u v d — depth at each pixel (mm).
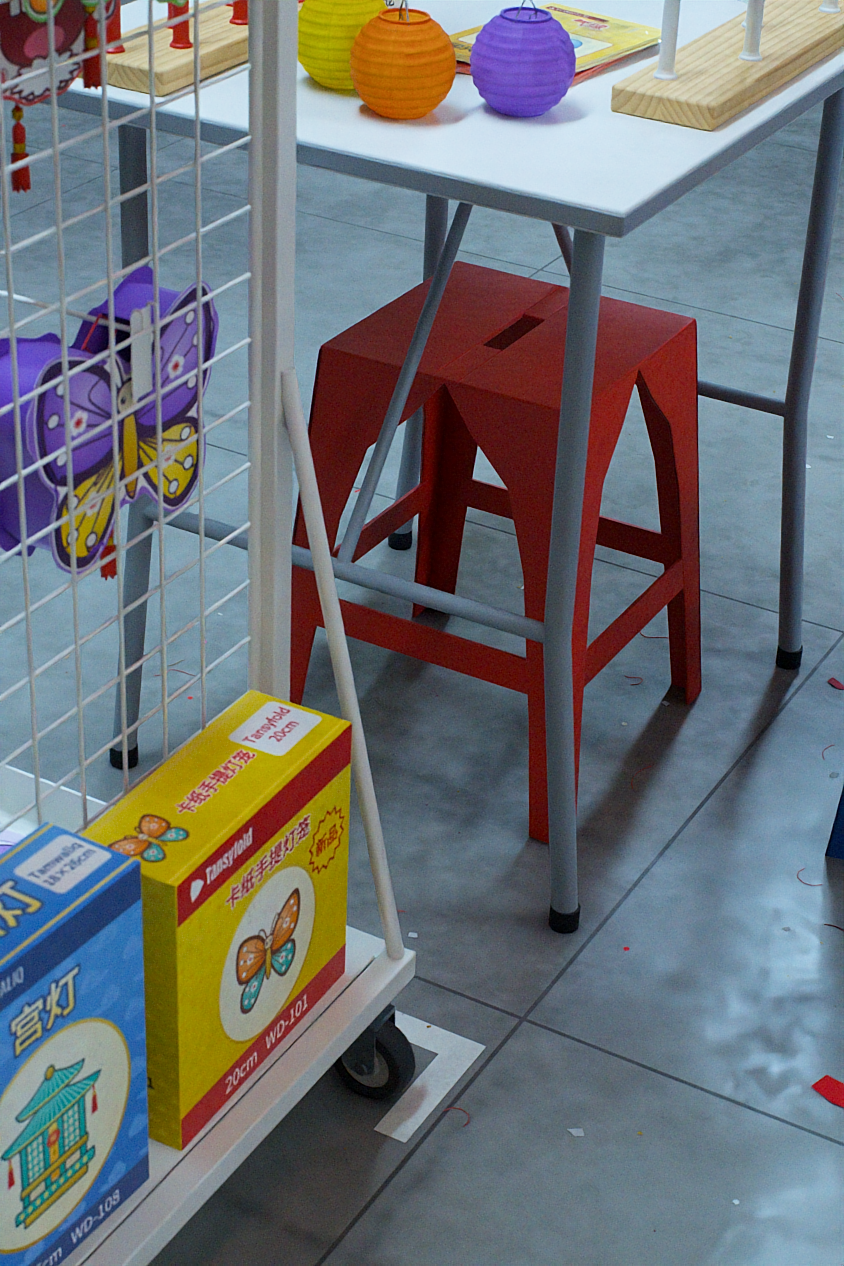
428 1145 1871
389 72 1766
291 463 1725
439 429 2480
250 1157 1851
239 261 3534
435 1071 1948
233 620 2589
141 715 2411
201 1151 1674
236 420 3042
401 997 2031
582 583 2151
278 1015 1755
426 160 1723
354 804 2286
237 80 1876
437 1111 1906
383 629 2250
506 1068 1956
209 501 2838
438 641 2223
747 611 2655
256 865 1648
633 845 2245
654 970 2079
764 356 3299
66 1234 1563
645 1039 1996
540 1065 1961
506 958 2085
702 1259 1775
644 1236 1793
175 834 1596
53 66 1360
